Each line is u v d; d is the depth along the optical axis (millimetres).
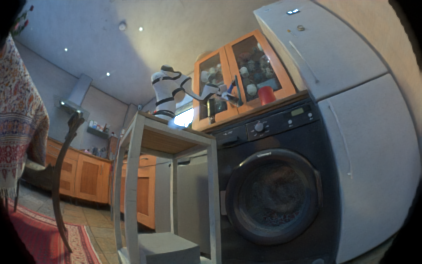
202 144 624
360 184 253
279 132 584
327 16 507
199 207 712
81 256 244
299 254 298
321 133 456
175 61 2196
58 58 1397
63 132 1628
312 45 564
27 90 154
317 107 511
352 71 379
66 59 1521
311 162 450
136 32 1578
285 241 344
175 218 692
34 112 232
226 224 561
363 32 293
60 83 1642
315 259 237
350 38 384
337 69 442
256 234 430
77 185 1289
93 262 258
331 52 475
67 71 1781
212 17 1511
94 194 1486
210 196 540
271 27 807
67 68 1716
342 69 421
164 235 536
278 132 586
